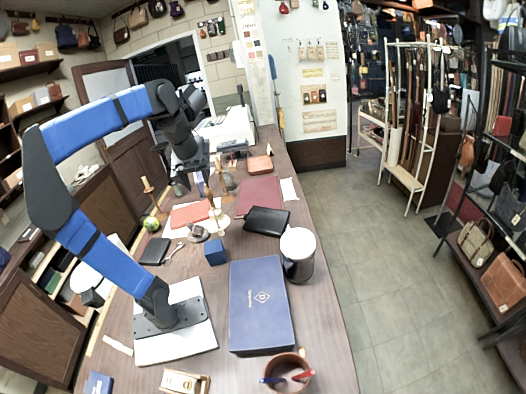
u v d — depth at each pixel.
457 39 1.388
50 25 0.995
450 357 0.570
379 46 5.603
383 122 1.971
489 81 0.482
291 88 2.124
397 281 1.182
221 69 2.360
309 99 2.156
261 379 0.198
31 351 0.511
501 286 0.502
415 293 1.050
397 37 5.127
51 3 0.803
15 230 0.887
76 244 0.210
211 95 2.546
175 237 0.675
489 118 1.186
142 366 0.307
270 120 1.774
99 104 0.223
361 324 1.017
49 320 0.772
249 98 2.578
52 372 0.570
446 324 0.760
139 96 0.272
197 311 0.408
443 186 1.522
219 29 2.027
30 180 0.140
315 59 1.930
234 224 0.684
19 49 0.739
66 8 1.047
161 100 0.305
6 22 0.473
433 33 1.975
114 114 0.248
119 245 0.473
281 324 0.340
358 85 6.534
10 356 0.360
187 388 0.239
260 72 1.543
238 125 1.207
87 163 1.878
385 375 0.689
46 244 1.124
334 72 1.998
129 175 2.343
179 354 0.329
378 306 1.080
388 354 0.792
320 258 0.505
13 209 0.895
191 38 5.667
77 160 1.724
